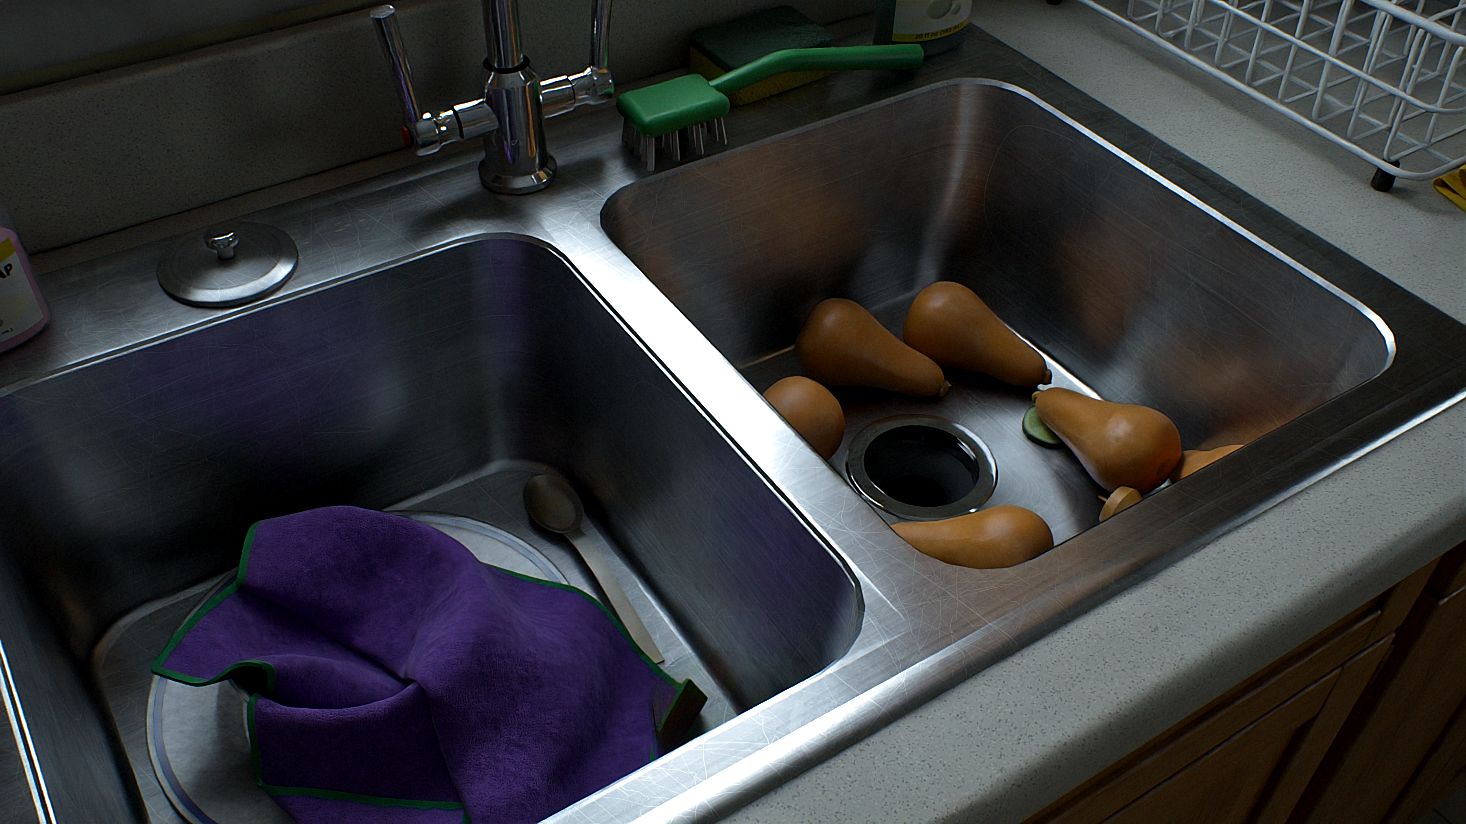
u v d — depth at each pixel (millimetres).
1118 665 617
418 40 885
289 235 848
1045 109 996
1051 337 1064
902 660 613
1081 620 636
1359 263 846
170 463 821
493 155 877
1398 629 968
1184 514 685
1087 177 976
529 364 917
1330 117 942
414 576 813
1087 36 1075
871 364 1007
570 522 927
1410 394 757
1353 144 913
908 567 655
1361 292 827
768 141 948
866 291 1095
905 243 1089
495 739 744
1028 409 1020
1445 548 712
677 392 756
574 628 818
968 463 1001
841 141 985
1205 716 794
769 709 592
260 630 780
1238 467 711
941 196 1077
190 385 799
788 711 592
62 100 783
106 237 846
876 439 1003
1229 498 693
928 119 1024
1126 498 912
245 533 881
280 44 835
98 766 713
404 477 930
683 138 943
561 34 943
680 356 769
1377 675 999
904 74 1018
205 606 759
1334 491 703
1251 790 981
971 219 1088
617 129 951
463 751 730
